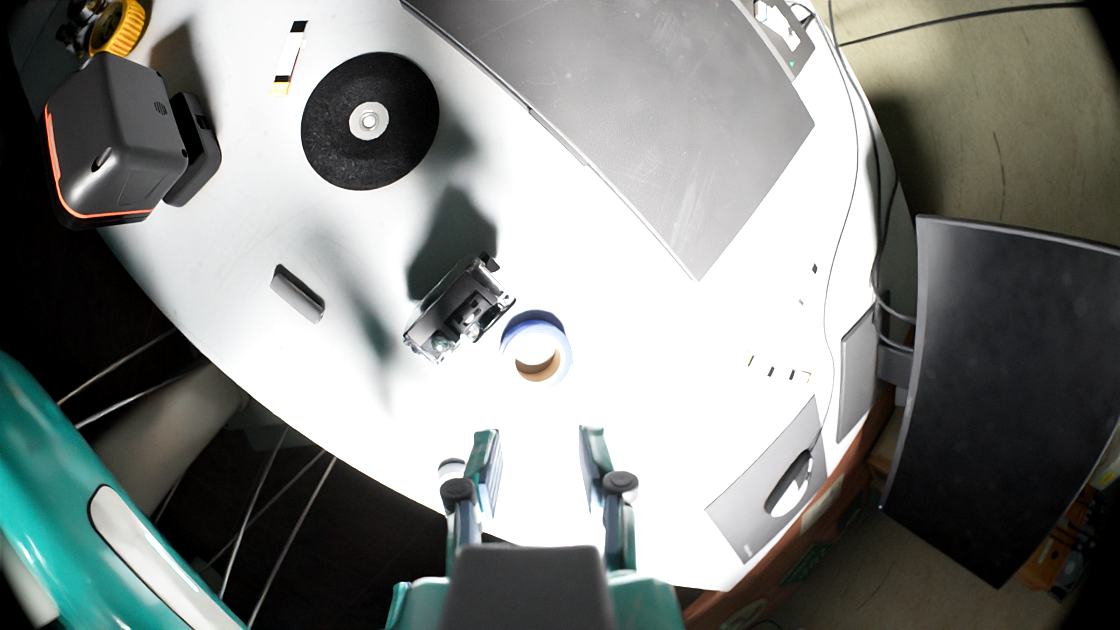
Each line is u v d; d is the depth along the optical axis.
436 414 0.299
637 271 0.324
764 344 0.392
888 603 0.475
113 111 0.084
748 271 0.363
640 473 0.375
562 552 0.064
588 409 0.338
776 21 0.265
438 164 0.262
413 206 0.263
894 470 0.416
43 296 0.463
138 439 0.288
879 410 0.606
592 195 0.299
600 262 0.313
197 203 0.205
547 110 0.253
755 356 0.386
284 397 0.257
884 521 0.667
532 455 0.332
